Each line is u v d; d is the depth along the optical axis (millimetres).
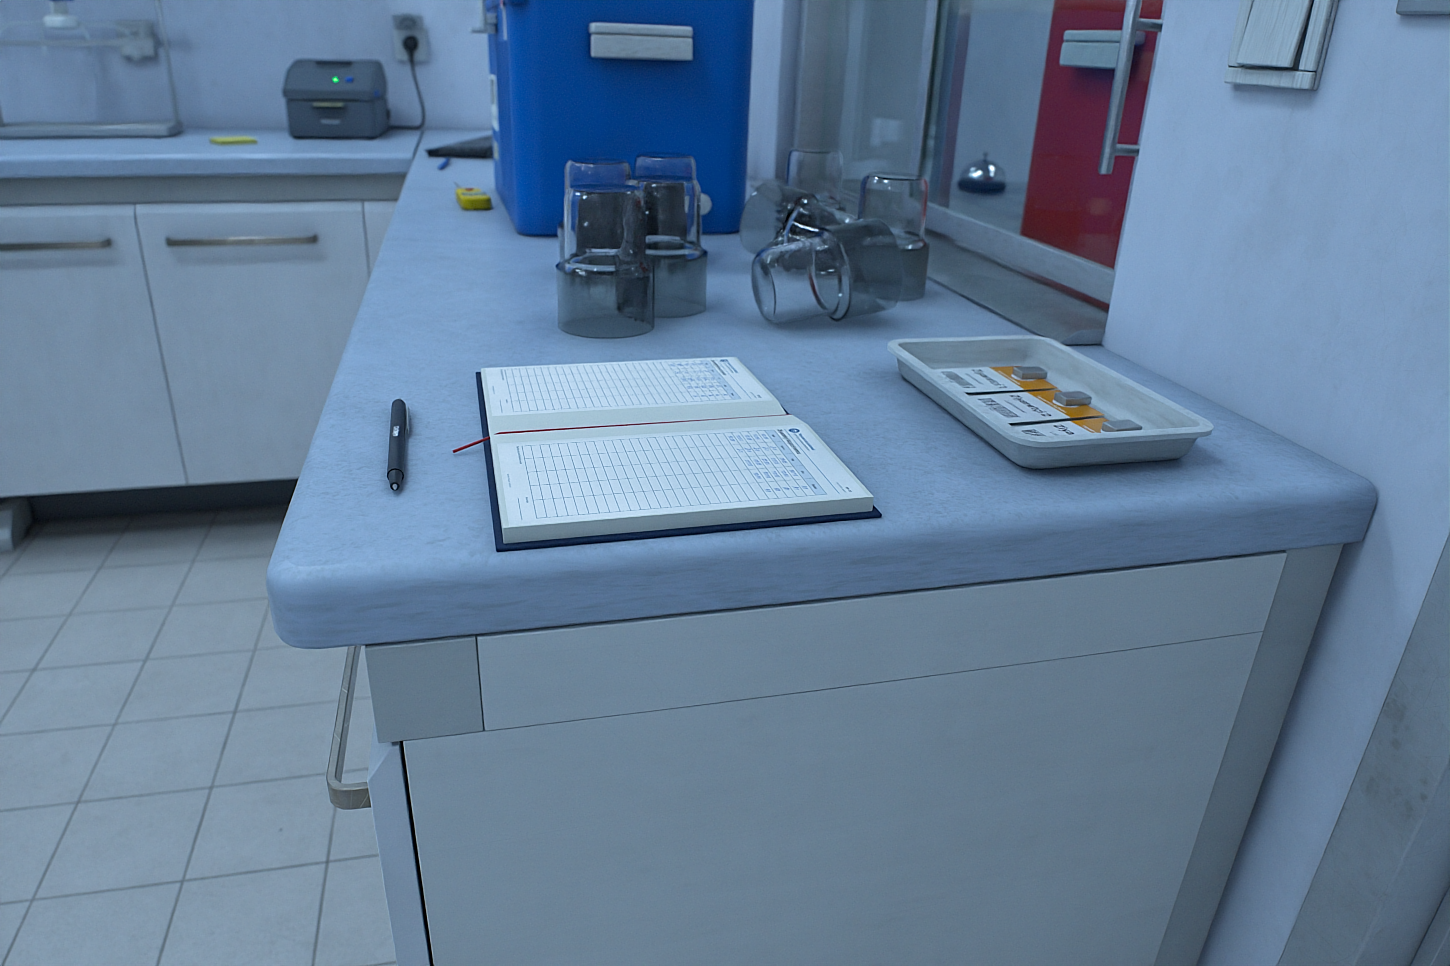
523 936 558
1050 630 561
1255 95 657
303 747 1643
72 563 2167
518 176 1179
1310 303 627
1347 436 606
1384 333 575
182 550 2243
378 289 931
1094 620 567
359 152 2002
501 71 1245
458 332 806
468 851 522
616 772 525
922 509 527
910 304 955
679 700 515
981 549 524
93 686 1765
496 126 1407
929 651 544
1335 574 622
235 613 2011
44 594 2043
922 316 913
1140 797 644
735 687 521
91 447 2109
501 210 1379
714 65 1172
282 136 2273
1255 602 595
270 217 2013
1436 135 532
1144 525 546
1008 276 1029
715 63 1172
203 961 1249
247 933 1294
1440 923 614
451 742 491
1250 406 684
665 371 709
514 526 467
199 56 2363
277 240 2005
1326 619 631
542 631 478
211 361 2101
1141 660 590
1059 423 643
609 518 479
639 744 521
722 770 543
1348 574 612
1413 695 568
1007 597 542
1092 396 699
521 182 1178
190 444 2161
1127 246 803
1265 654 625
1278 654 628
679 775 537
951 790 595
